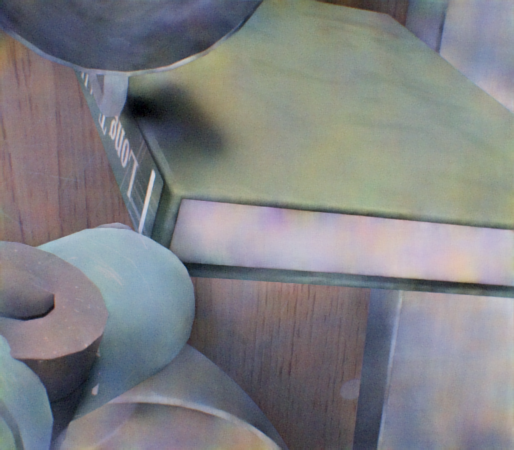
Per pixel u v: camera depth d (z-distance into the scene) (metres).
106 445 0.484
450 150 0.281
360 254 0.238
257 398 0.509
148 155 0.228
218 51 0.308
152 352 0.180
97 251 0.181
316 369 0.511
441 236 0.242
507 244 0.250
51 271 0.169
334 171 0.244
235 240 0.225
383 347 0.549
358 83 0.317
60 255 0.177
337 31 0.369
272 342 0.492
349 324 0.502
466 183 0.260
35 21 0.216
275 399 0.513
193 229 0.220
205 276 0.224
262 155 0.241
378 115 0.293
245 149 0.241
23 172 0.406
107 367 0.169
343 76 0.319
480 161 0.279
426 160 0.268
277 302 0.480
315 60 0.327
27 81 0.387
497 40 0.398
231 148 0.240
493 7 0.399
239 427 0.431
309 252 0.233
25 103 0.392
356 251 0.237
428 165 0.265
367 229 0.235
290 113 0.274
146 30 0.230
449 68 0.363
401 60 0.356
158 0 0.239
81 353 0.155
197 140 0.238
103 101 0.235
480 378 0.444
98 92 0.247
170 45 0.223
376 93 0.312
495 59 0.401
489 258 0.251
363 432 0.595
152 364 0.182
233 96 0.274
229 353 0.488
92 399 0.171
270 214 0.224
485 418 0.444
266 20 0.357
